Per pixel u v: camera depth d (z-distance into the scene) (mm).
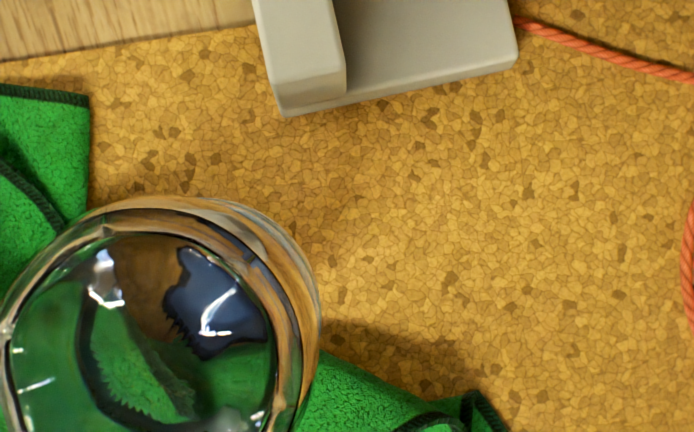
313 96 472
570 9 508
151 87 508
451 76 492
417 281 508
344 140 508
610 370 508
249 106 508
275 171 508
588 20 508
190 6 511
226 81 508
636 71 508
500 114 508
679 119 508
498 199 508
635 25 508
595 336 508
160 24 511
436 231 508
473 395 501
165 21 511
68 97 500
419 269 508
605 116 508
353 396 485
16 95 504
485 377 508
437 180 508
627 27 508
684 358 508
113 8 511
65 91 500
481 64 487
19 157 502
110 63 508
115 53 508
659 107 508
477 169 508
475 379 508
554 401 508
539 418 508
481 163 508
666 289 508
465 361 508
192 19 511
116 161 508
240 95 508
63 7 511
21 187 496
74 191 499
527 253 508
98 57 508
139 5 511
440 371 508
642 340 508
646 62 505
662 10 508
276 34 437
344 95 487
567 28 508
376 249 508
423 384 508
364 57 487
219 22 511
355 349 508
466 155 508
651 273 508
